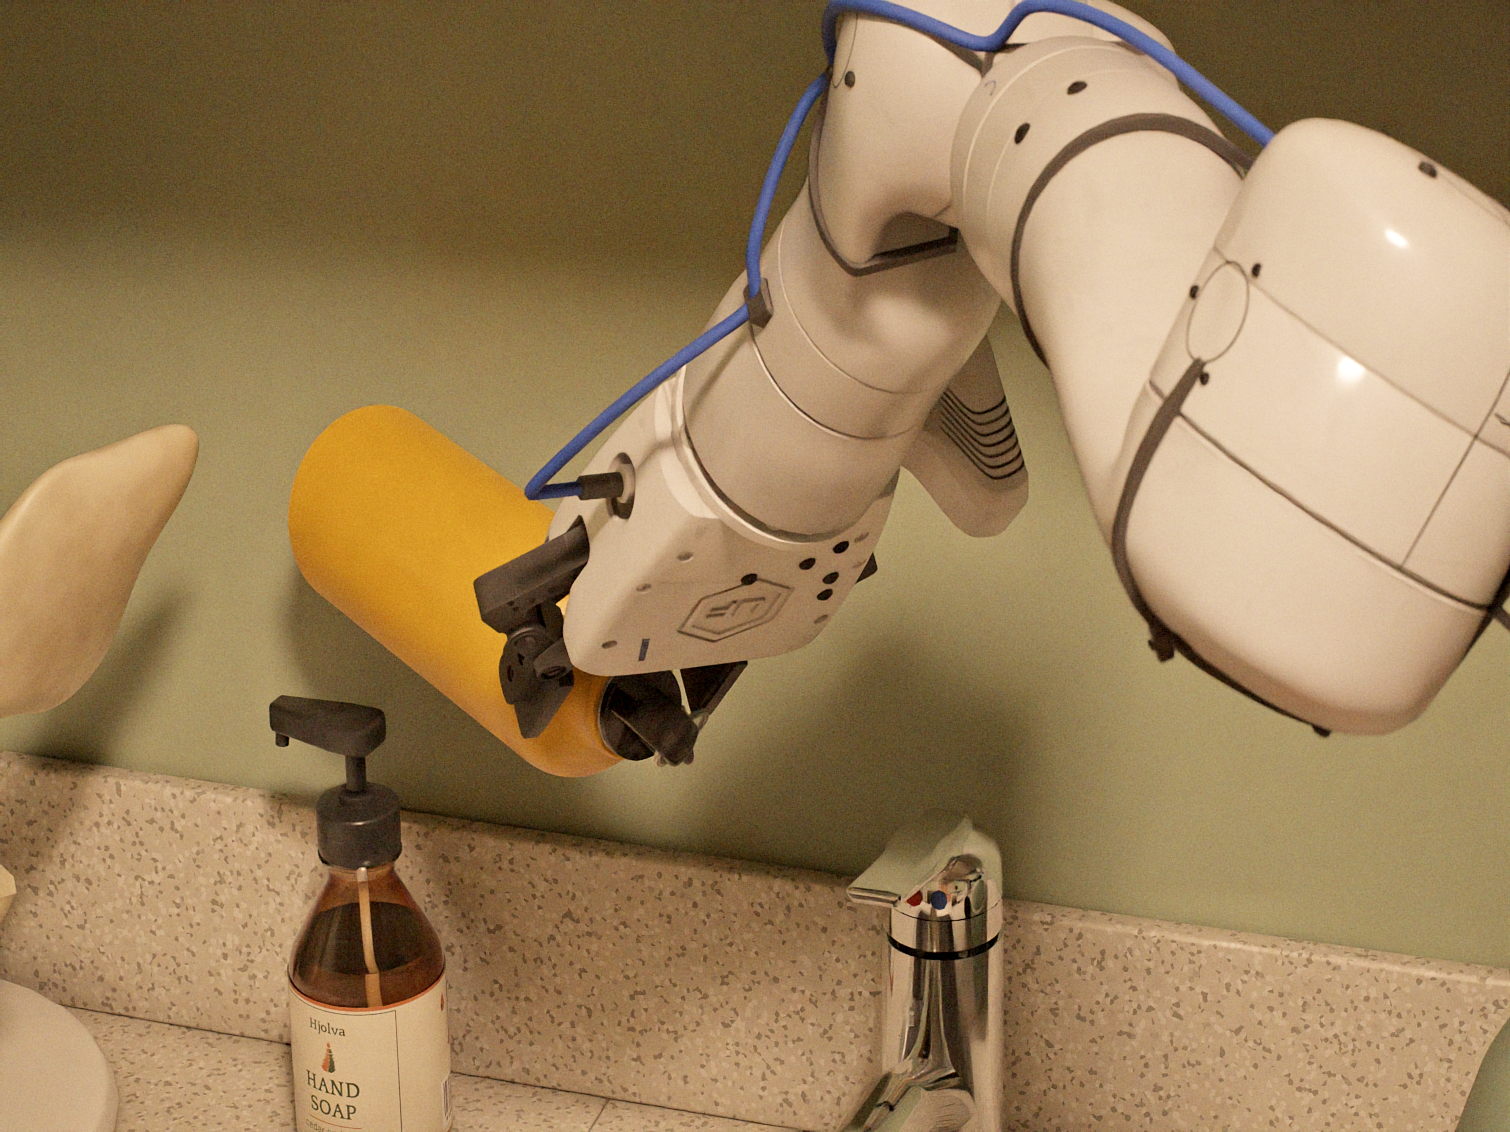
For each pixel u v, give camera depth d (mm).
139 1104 1802
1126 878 1704
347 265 1725
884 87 1238
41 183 1758
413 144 1698
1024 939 1711
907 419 1354
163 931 1843
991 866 1625
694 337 1687
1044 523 1665
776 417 1358
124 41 1725
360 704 1791
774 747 1735
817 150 1303
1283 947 1679
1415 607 947
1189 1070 1706
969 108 1191
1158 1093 1714
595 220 1684
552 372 1712
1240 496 943
